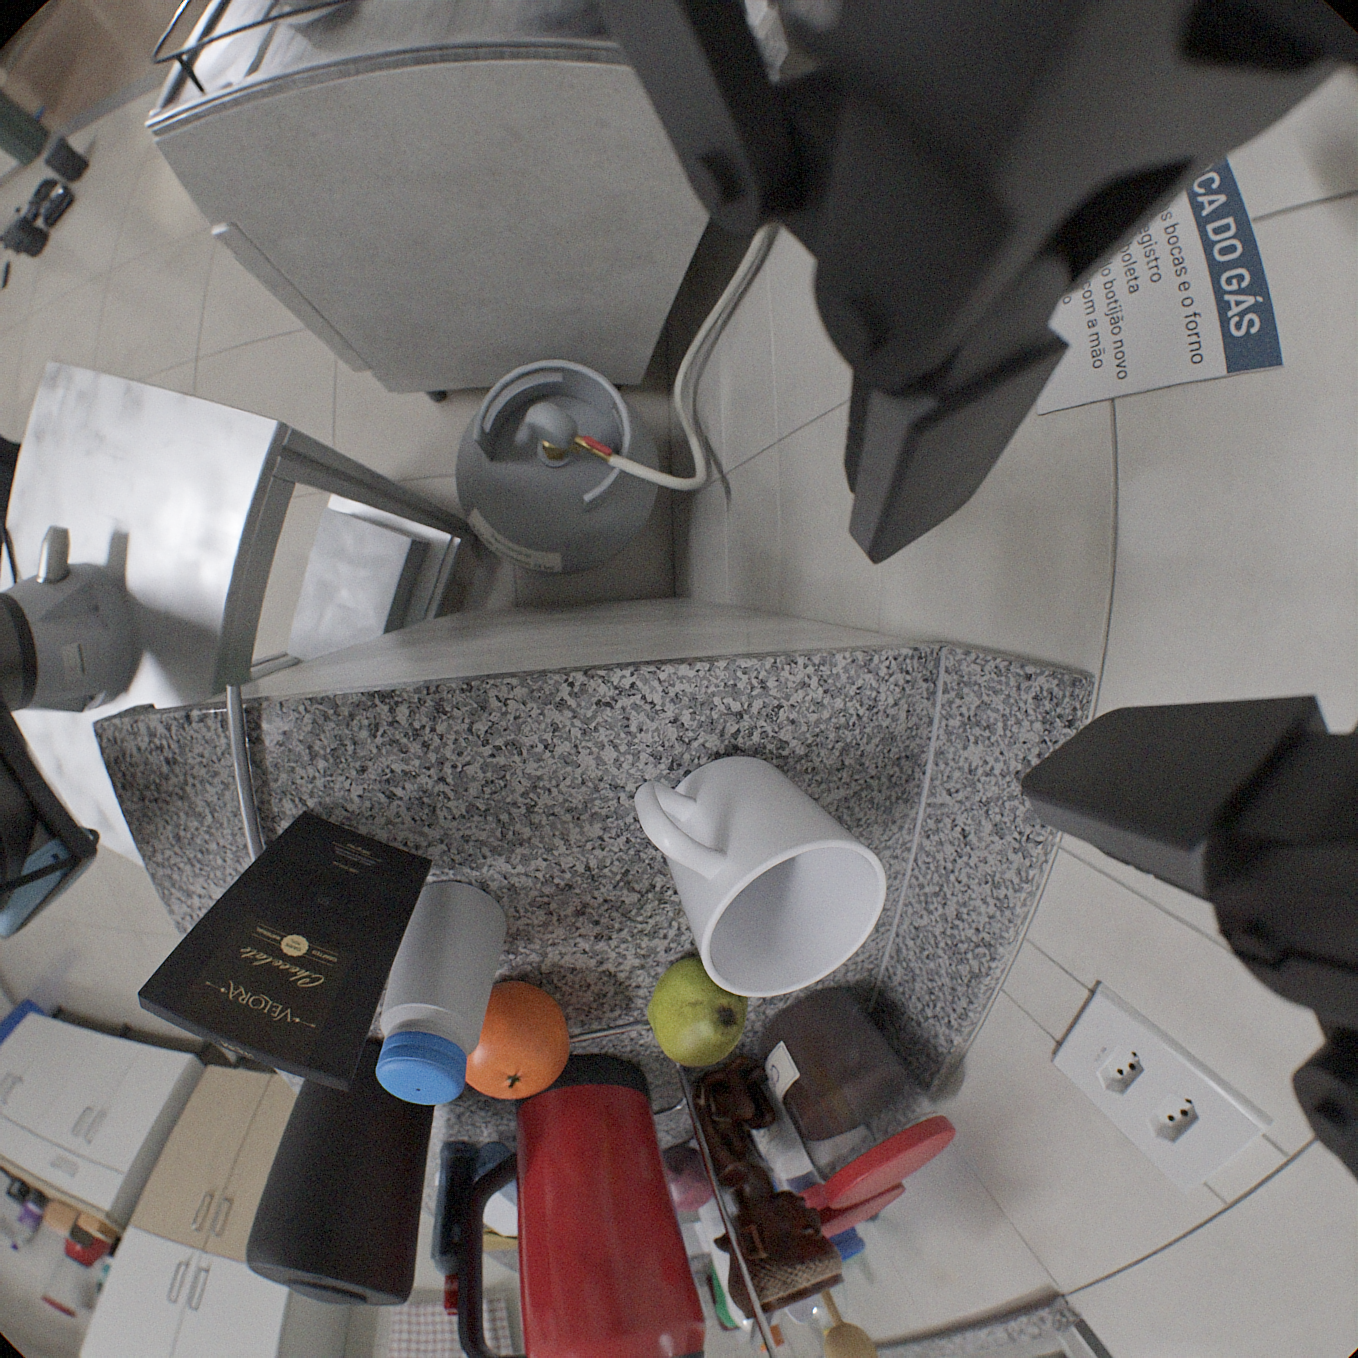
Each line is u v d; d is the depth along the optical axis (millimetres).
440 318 504
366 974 133
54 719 194
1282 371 66
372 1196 135
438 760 206
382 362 588
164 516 205
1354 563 60
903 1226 280
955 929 261
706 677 232
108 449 171
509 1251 386
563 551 678
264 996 99
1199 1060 100
